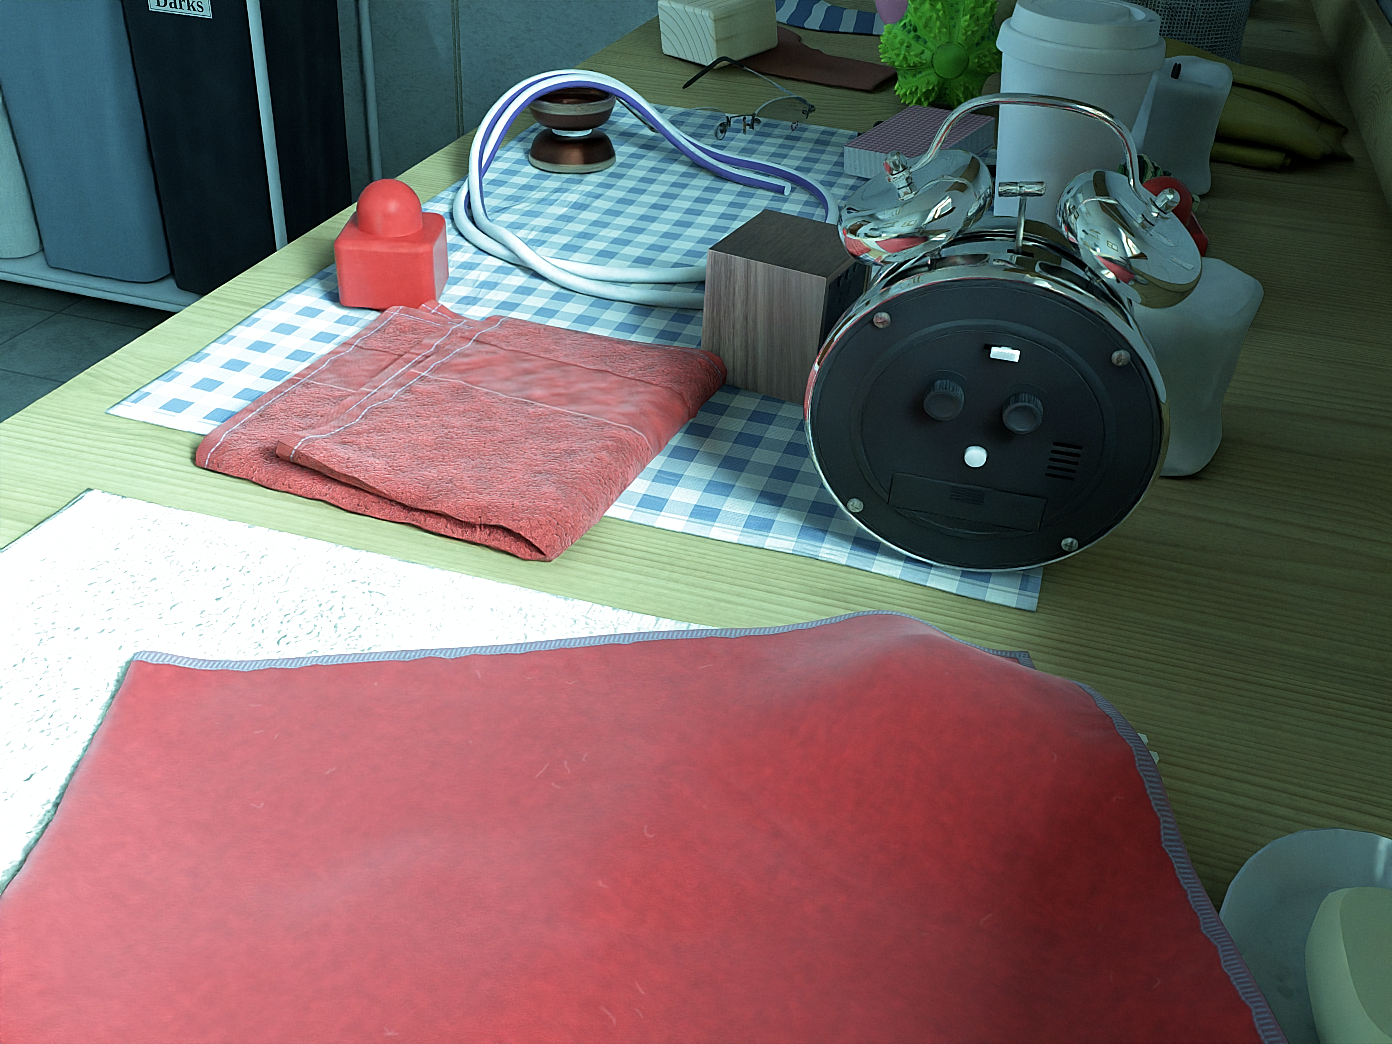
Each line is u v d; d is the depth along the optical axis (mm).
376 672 430
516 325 627
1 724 404
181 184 2455
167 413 573
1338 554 527
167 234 2532
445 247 684
